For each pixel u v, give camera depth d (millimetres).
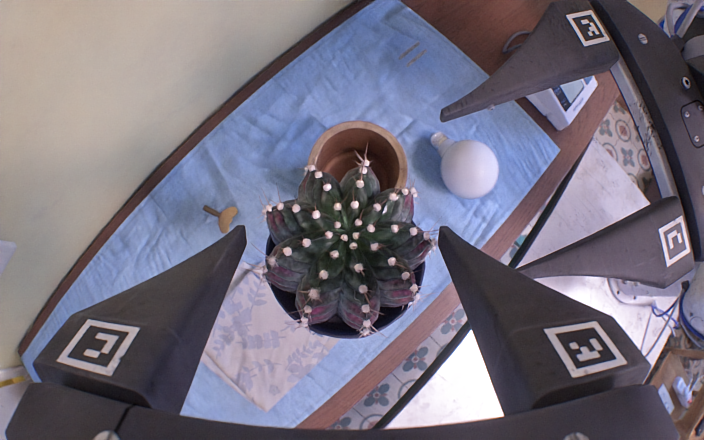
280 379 480
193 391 481
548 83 147
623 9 129
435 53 563
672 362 1121
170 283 106
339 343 496
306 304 143
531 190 533
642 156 1476
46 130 295
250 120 542
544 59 141
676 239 121
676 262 120
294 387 486
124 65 331
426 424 544
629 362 66
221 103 552
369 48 562
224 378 479
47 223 392
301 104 546
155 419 54
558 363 71
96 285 501
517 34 569
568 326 82
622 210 602
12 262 364
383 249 144
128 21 288
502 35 574
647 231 125
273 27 491
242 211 521
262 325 490
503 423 54
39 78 243
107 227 516
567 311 89
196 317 99
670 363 1121
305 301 144
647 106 133
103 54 294
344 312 151
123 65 329
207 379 485
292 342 487
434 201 527
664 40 123
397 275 142
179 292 101
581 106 518
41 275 446
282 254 143
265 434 54
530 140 543
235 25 426
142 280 504
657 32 124
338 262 142
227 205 522
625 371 64
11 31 180
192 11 348
